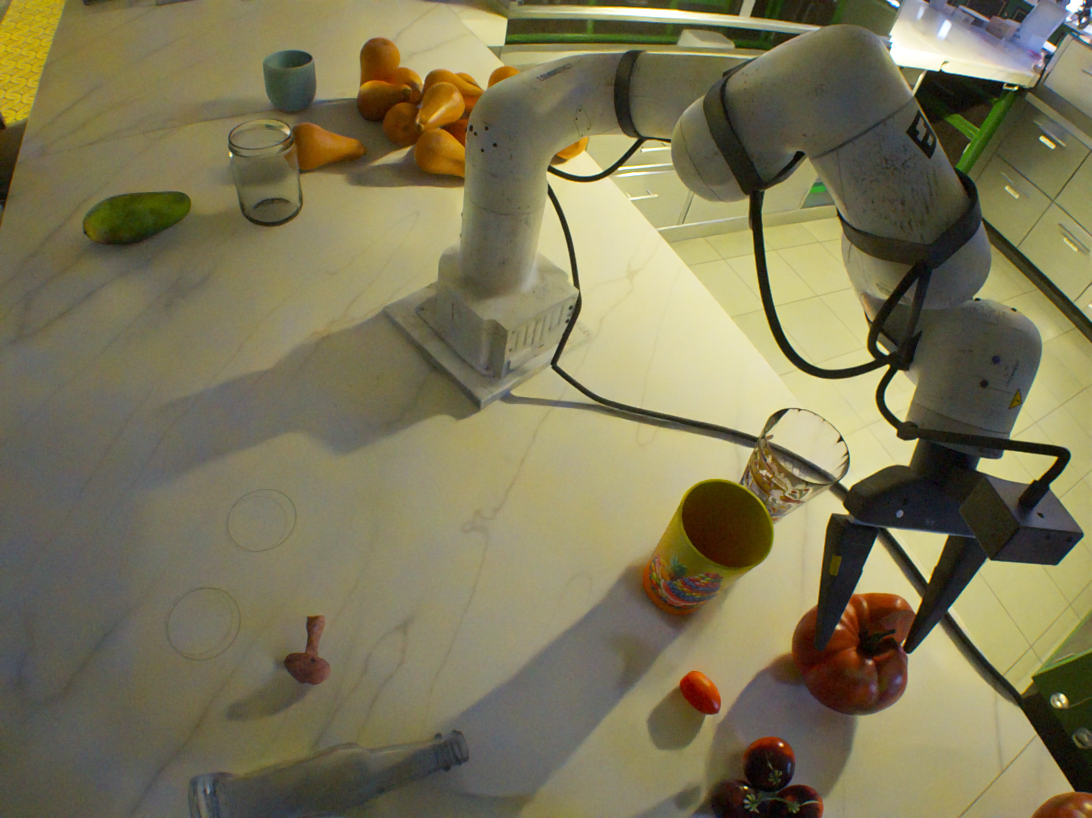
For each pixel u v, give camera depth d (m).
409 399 0.644
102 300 0.651
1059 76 2.448
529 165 0.512
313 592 0.506
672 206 2.223
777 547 0.612
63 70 0.971
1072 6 5.229
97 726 0.403
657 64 0.510
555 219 0.879
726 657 0.534
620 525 0.598
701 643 0.539
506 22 1.366
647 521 0.606
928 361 0.416
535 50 1.487
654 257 0.864
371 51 0.902
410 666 0.485
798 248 2.629
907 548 0.639
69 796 0.368
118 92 0.938
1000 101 2.693
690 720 0.495
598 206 0.918
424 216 0.833
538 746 0.464
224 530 0.522
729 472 0.659
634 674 0.512
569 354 0.722
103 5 1.182
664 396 0.708
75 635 0.439
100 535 0.494
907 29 2.246
